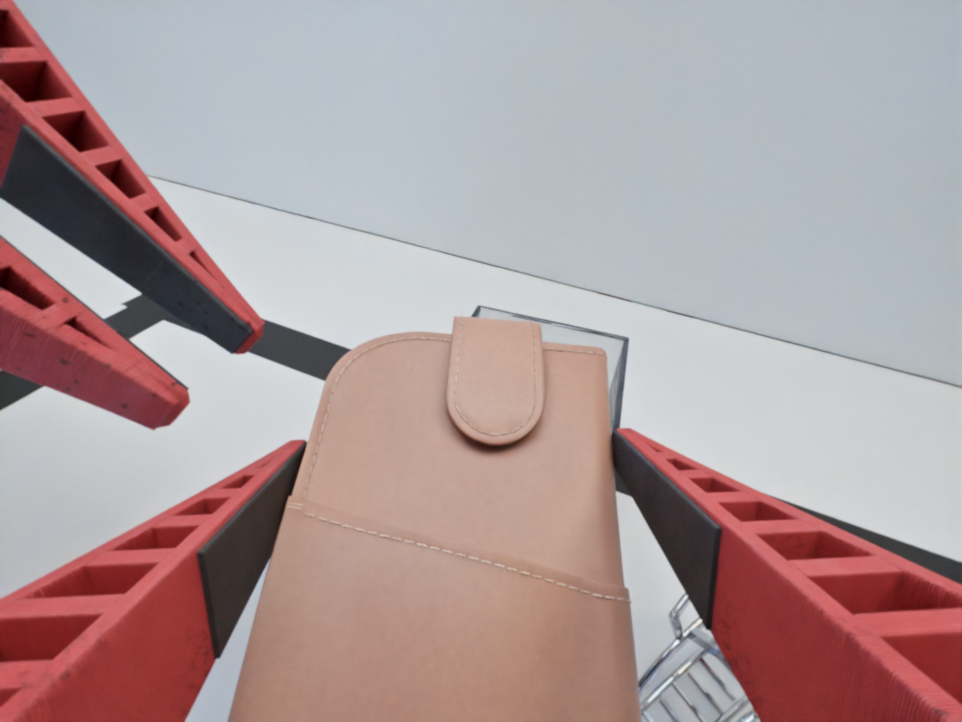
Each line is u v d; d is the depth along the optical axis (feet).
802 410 1.062
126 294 1.231
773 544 0.263
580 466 0.432
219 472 0.826
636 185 1.219
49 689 0.166
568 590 0.371
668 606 0.699
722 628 0.275
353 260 1.461
